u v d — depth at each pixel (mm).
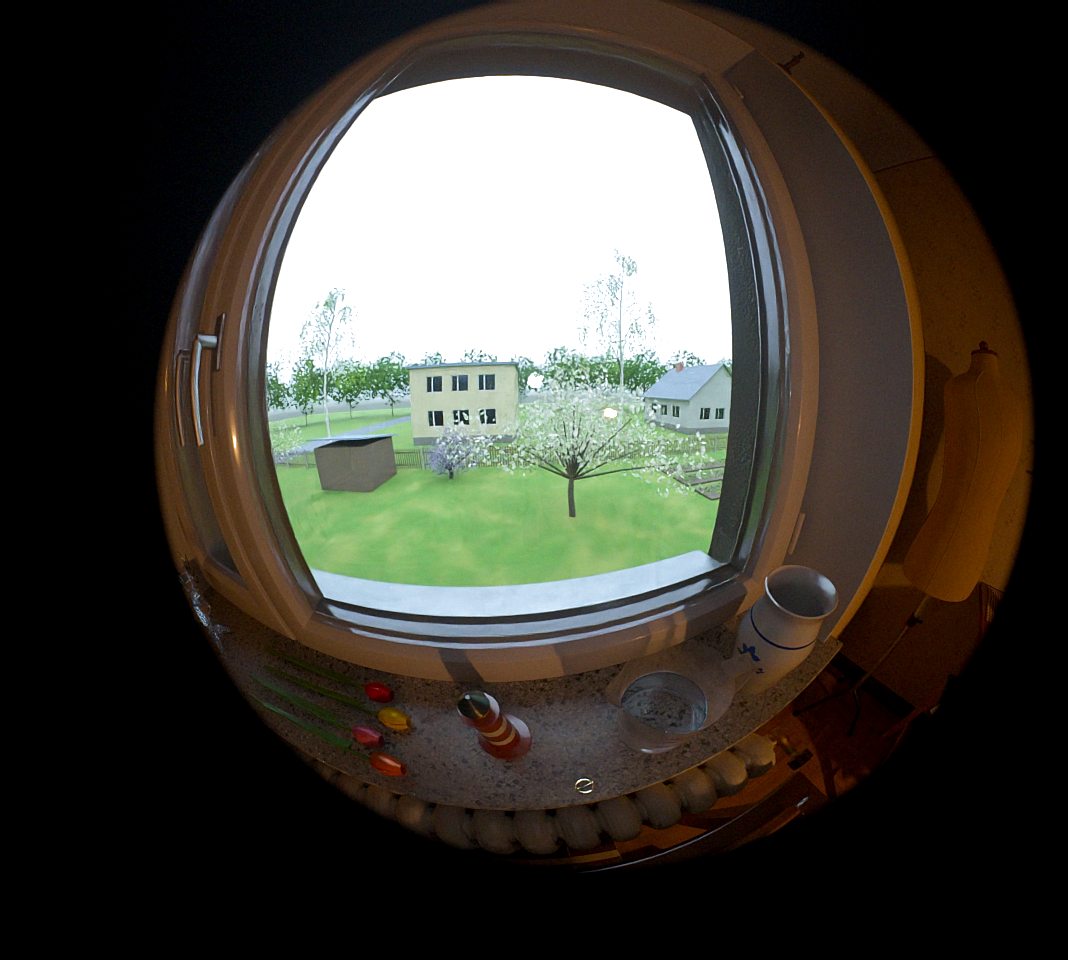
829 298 248
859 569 200
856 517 225
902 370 155
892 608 354
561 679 246
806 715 323
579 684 239
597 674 257
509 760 107
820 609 171
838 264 212
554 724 171
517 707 190
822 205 189
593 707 201
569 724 173
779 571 231
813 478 311
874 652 330
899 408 166
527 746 128
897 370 163
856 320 212
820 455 300
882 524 180
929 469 348
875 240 133
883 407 191
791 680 173
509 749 119
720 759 121
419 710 139
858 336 215
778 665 152
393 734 83
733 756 119
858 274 185
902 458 162
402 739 82
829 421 283
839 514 256
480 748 114
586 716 186
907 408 153
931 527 221
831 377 273
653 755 121
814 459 311
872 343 195
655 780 85
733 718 149
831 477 277
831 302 246
